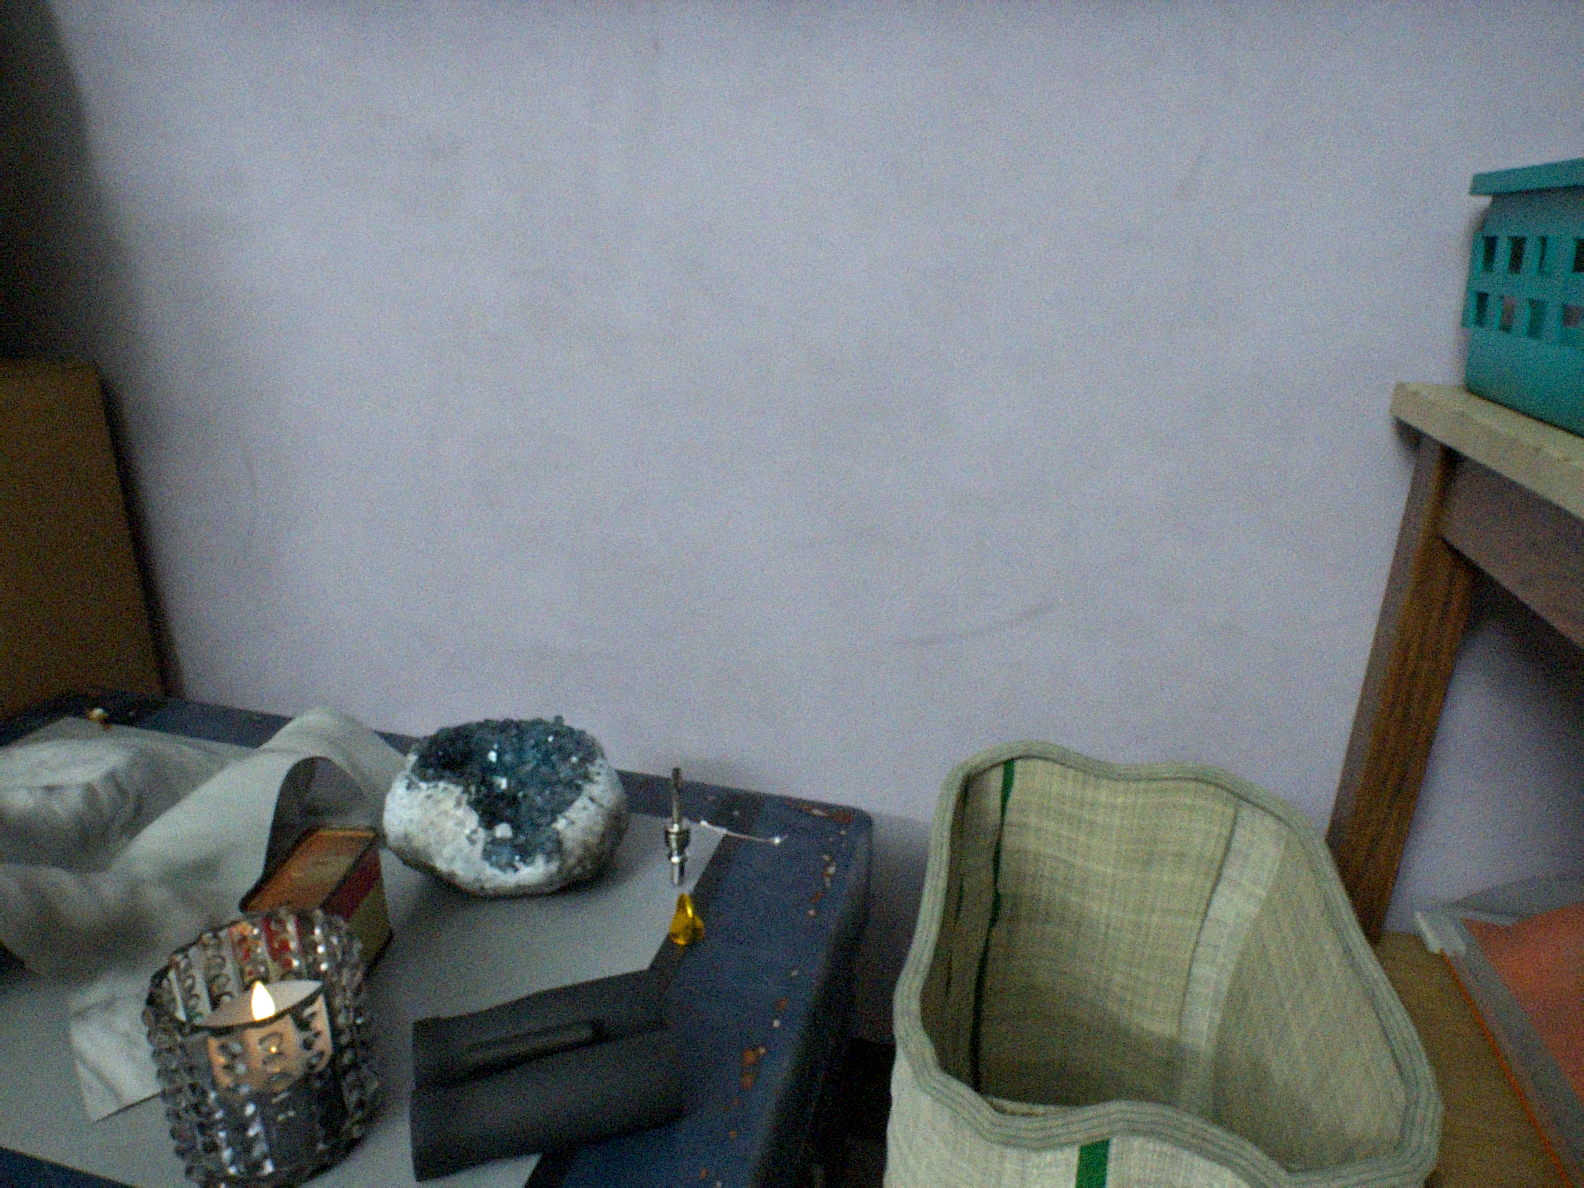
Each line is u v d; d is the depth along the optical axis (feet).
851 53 2.033
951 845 1.741
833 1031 1.845
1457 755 2.174
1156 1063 2.068
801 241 2.178
